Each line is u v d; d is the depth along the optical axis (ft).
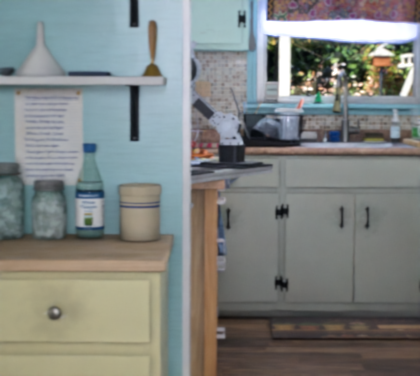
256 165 13.632
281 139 19.612
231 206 19.333
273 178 19.284
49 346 7.952
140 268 7.814
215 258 13.205
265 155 19.292
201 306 13.331
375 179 19.280
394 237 19.363
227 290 19.467
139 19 9.050
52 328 7.897
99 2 9.039
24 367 7.924
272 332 18.324
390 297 19.458
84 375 7.926
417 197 19.297
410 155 20.818
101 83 8.559
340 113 21.135
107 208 9.191
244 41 20.094
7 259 7.833
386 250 19.384
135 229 8.714
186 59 9.063
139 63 9.082
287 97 21.232
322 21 20.677
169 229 9.203
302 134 21.056
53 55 9.080
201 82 21.051
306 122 21.214
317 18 20.568
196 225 13.243
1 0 9.043
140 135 9.134
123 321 7.889
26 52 9.080
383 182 19.284
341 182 19.289
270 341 17.817
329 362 16.473
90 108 9.117
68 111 9.115
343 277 19.432
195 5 20.008
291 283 19.448
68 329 7.897
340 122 21.209
